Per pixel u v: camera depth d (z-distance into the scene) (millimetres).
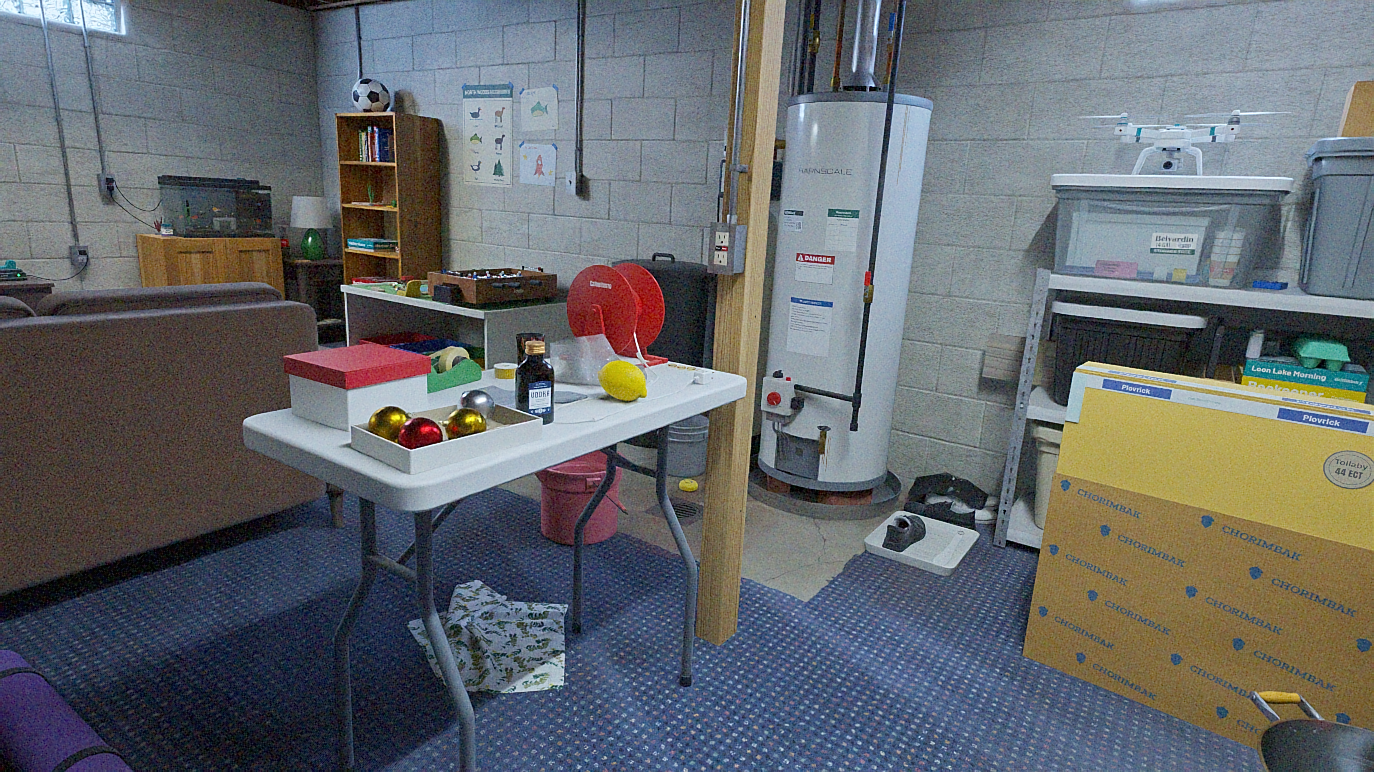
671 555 2422
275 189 5125
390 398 1224
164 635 1875
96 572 2151
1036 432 2511
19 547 1770
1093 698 1825
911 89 2988
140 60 4400
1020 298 2884
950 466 3142
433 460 1034
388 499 996
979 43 2824
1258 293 2107
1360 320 2353
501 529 2542
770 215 3213
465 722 1191
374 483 1009
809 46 3101
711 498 1880
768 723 1667
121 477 1909
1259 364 2178
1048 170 2761
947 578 2375
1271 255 2445
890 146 2534
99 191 4342
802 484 2830
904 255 2685
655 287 1733
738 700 1737
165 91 4523
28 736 1399
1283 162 2394
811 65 3113
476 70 4339
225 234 4602
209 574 2166
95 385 1831
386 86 4817
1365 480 1506
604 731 1614
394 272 5060
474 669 1794
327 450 1087
